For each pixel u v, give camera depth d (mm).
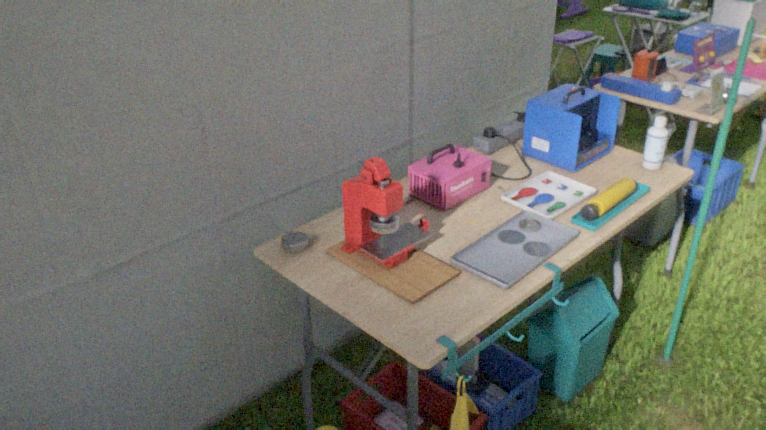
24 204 1415
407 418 1581
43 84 1357
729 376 2294
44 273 1499
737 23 3119
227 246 1837
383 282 1558
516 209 1865
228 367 2000
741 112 3932
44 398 1610
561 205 1857
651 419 2171
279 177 1880
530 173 2040
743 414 2176
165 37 1502
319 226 1802
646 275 2836
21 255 1449
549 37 2580
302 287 1588
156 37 1488
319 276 1603
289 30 1729
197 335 1872
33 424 1613
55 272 1516
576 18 6476
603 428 2142
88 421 1721
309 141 1910
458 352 2304
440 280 1562
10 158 1363
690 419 2168
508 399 2027
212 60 1605
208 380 1961
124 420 1799
